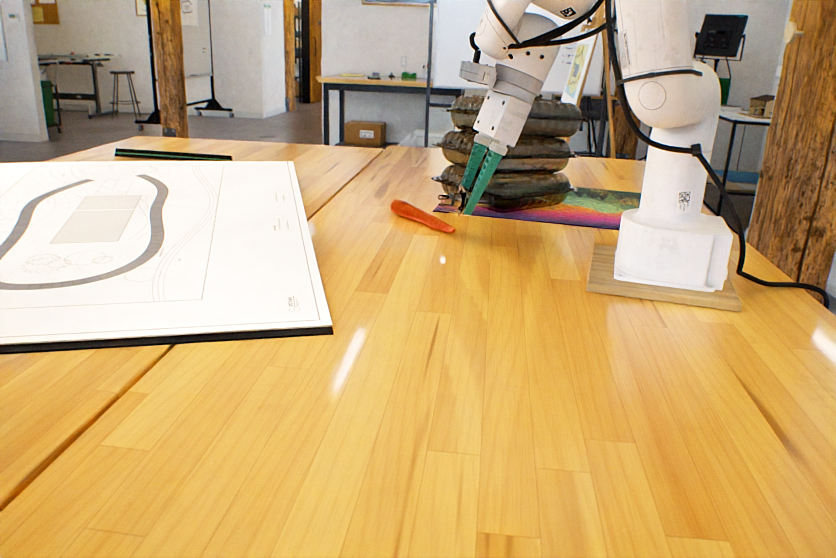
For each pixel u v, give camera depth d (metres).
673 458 0.513
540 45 0.908
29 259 0.845
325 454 0.501
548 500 0.460
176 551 0.399
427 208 1.243
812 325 0.778
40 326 0.675
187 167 1.312
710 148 0.830
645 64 0.726
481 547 0.414
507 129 0.942
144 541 0.405
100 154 1.654
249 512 0.436
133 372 0.607
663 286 0.854
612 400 0.595
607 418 0.566
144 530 0.415
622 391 0.611
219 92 10.303
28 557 0.386
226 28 9.955
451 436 0.531
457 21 4.650
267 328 0.698
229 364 0.631
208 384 0.593
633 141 6.809
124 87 10.446
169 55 7.067
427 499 0.457
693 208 0.847
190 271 0.838
